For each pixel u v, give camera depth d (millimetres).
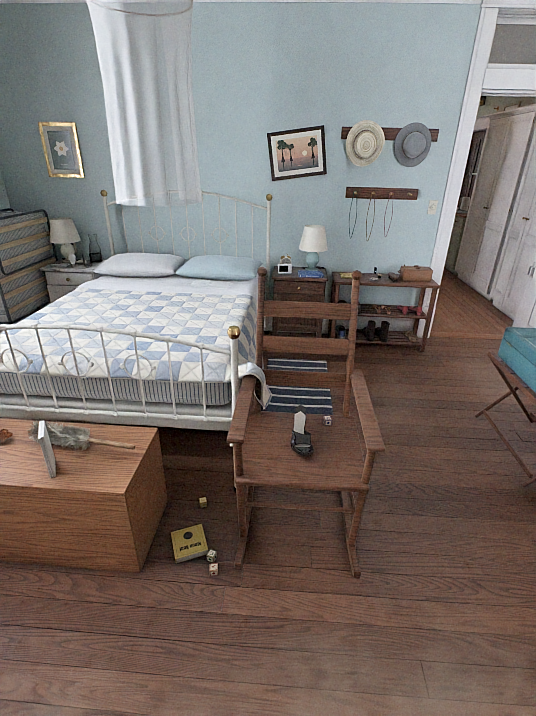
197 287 2919
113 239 3591
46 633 1375
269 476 1506
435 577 1596
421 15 2740
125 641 1359
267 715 1184
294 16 2790
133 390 1880
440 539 1759
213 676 1272
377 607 1483
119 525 1465
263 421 1822
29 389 1920
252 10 2790
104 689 1233
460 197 7074
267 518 1845
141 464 1547
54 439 1576
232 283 3083
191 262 3170
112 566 1578
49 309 2459
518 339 2128
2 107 3167
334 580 1577
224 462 2180
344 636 1389
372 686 1256
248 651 1341
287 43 2862
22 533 1525
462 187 7004
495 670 1301
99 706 1193
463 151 3082
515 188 4272
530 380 2004
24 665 1285
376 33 2802
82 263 3461
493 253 4692
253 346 2379
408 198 3257
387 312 3383
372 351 3492
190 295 2779
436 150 3105
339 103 3008
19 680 1247
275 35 2846
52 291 3422
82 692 1224
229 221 3454
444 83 2907
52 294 3435
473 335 3854
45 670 1274
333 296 3612
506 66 2927
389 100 2978
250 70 2951
